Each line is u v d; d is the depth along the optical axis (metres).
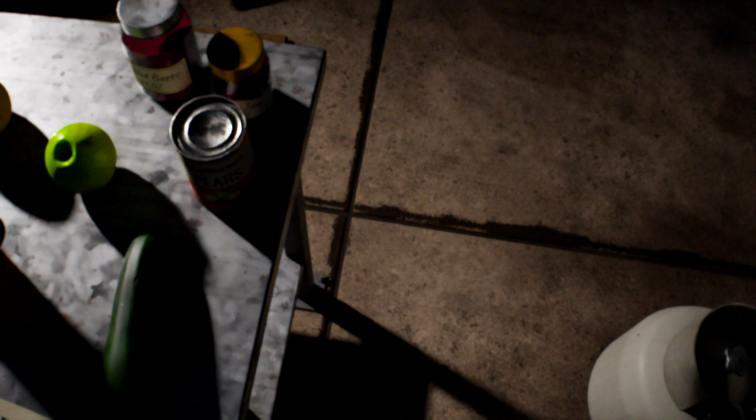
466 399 1.401
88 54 0.790
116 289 0.623
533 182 1.654
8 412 0.582
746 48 1.933
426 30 1.854
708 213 1.651
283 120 0.763
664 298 1.535
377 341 1.446
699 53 1.902
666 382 1.089
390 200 1.604
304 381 1.395
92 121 0.746
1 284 0.649
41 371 0.612
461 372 1.427
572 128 1.737
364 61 1.789
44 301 0.645
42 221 0.685
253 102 0.713
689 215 1.644
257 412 1.124
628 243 1.595
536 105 1.762
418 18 1.873
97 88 0.767
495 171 1.660
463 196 1.622
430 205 1.605
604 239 1.596
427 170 1.648
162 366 0.626
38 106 0.751
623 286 1.543
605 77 1.826
